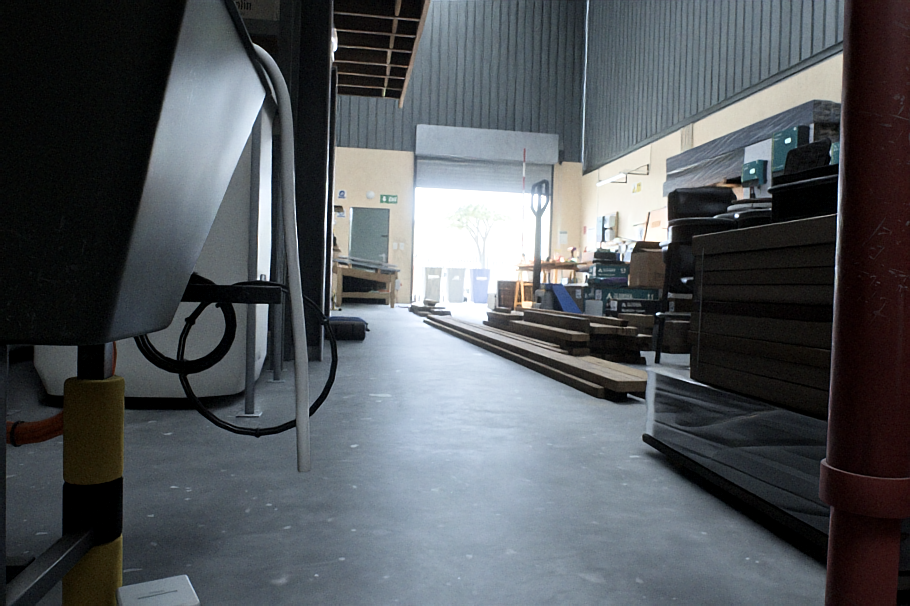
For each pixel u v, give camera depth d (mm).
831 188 2003
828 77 6863
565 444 1508
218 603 706
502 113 14122
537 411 1913
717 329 1160
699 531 971
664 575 814
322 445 1425
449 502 1072
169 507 1000
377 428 1615
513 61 14130
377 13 5826
